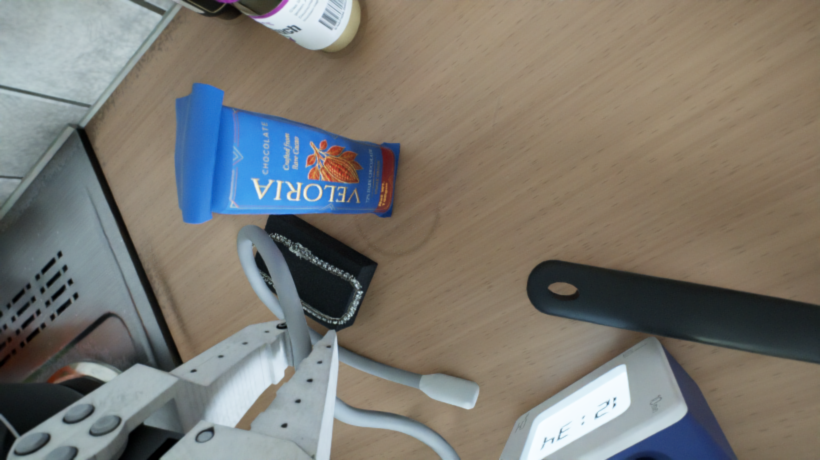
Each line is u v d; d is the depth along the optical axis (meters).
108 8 0.262
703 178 0.166
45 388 0.296
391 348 0.228
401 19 0.215
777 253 0.158
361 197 0.188
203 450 0.102
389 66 0.219
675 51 0.167
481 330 0.206
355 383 0.239
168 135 0.291
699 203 0.167
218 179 0.123
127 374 0.121
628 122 0.175
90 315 0.332
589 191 0.183
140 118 0.302
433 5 0.207
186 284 0.292
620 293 0.158
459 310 0.210
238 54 0.261
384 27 0.219
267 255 0.164
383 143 0.220
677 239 0.170
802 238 0.154
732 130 0.161
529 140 0.192
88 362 0.337
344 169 0.173
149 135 0.299
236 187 0.126
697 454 0.109
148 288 0.309
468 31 0.201
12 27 0.246
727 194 0.163
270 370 0.160
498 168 0.198
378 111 0.223
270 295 0.237
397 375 0.216
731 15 0.160
